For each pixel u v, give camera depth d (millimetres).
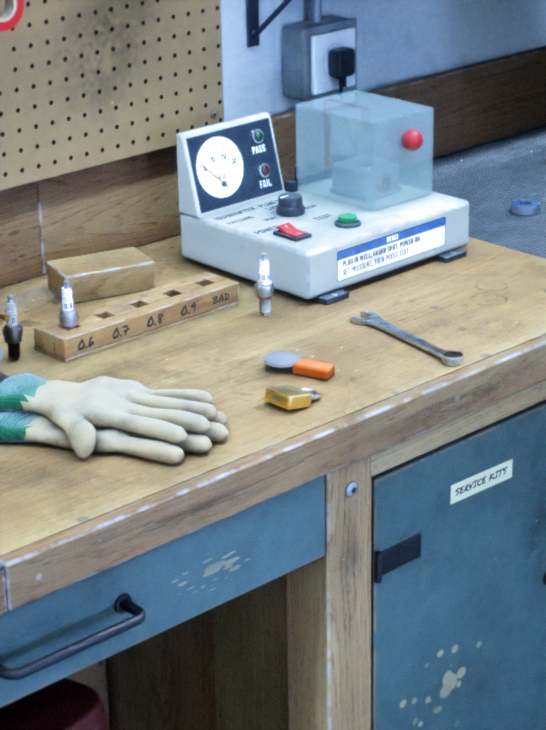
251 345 2179
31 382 1982
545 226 2576
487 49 2960
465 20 2905
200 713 2444
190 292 2264
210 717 2429
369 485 2059
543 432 2262
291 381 2076
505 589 2295
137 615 1808
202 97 2498
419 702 2233
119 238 2491
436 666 2237
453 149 2917
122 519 1777
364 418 1984
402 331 2194
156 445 1877
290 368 2111
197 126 2505
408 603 2165
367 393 2041
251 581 1966
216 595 1934
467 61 2934
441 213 2421
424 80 2829
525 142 2974
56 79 2322
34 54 2289
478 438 2175
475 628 2272
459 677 2274
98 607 1820
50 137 2340
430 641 2215
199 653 2408
